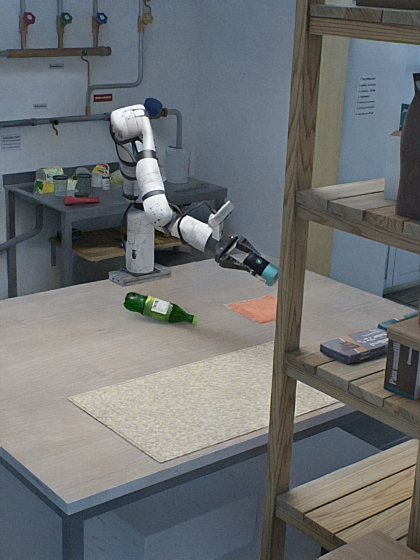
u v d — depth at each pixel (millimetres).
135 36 4471
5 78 4111
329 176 4300
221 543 2644
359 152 4660
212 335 2787
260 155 4495
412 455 2101
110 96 4472
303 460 3197
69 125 4376
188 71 4722
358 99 4550
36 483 1989
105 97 4456
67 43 4255
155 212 2626
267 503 1936
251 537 2719
